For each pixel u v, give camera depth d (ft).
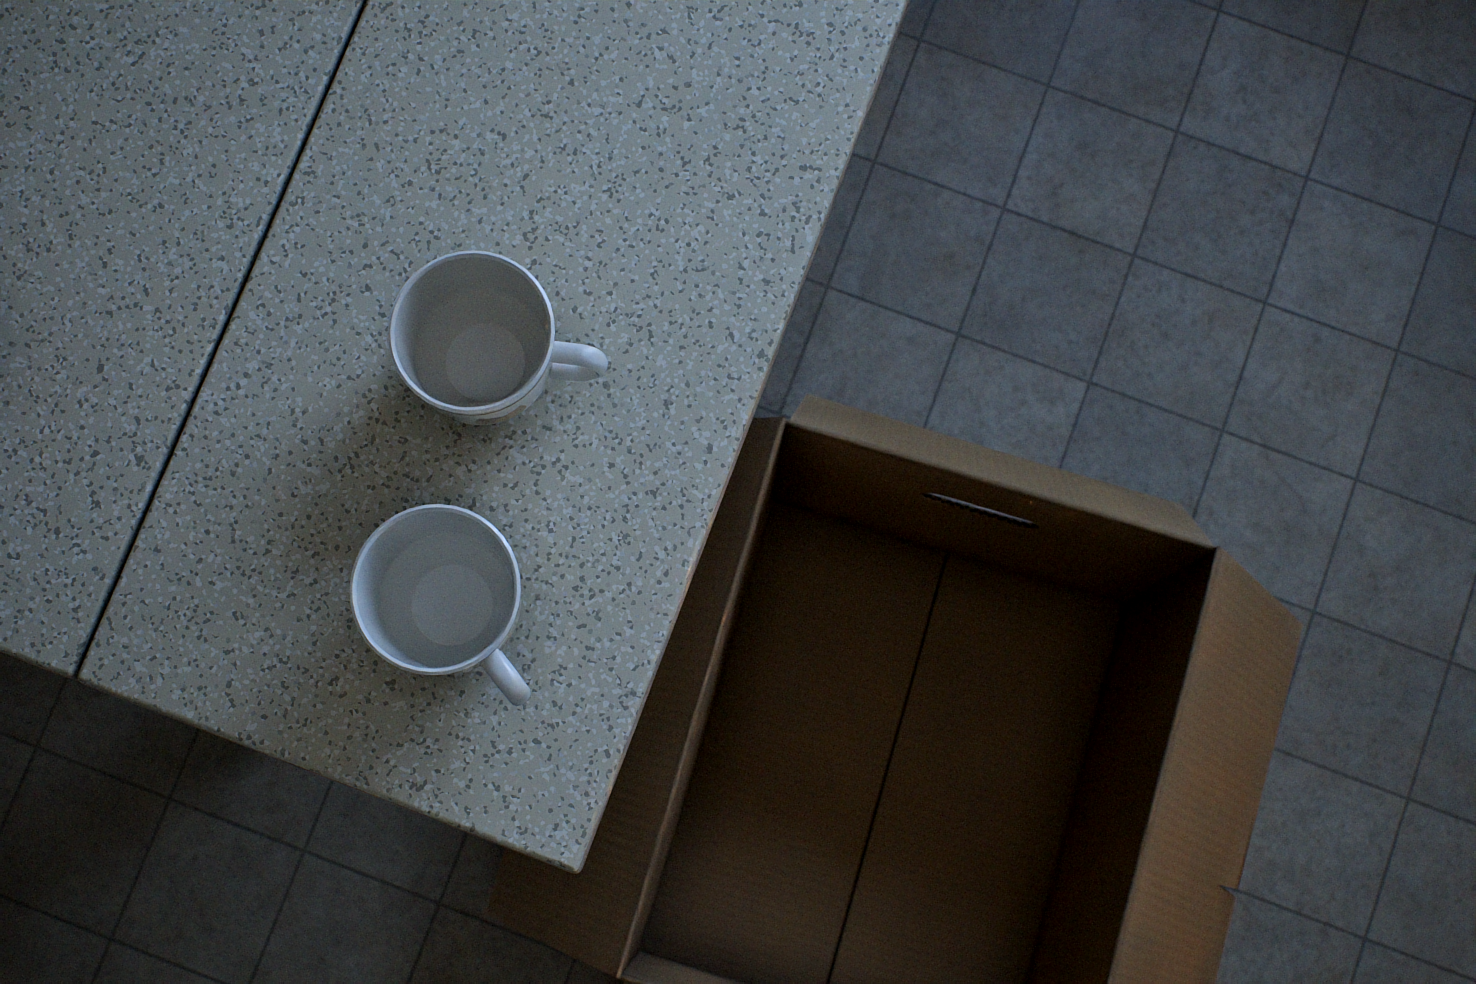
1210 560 4.725
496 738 3.259
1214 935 5.020
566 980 5.582
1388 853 5.657
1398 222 5.988
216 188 3.420
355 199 3.419
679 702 4.671
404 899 5.619
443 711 3.266
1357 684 5.741
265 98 3.450
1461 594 5.789
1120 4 6.106
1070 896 5.274
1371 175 6.013
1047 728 5.696
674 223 3.415
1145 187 6.003
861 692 5.710
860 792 5.660
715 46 3.473
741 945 5.584
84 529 3.314
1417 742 5.713
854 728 5.692
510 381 3.344
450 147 3.436
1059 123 6.037
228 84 3.454
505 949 5.596
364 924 5.606
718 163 3.435
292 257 3.400
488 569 3.268
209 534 3.314
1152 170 6.012
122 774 5.676
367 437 3.345
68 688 5.718
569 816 3.237
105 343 3.371
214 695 3.267
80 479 3.329
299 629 3.288
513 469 3.338
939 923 5.599
